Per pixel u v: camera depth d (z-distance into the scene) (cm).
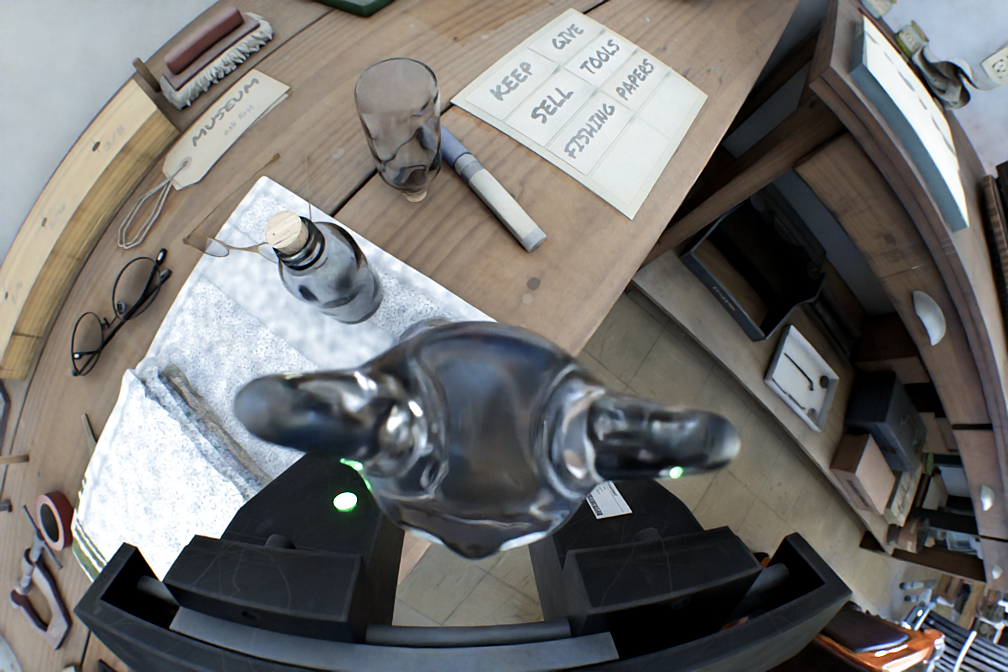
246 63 22.7
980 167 32.3
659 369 105.0
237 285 20.3
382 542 6.5
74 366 16.4
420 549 20.2
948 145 21.2
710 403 106.1
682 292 87.3
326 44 23.9
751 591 5.4
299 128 22.6
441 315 21.9
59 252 15.7
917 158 19.9
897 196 25.0
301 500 6.9
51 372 16.7
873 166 25.3
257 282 20.5
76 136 19.0
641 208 25.3
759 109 78.4
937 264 23.9
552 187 24.5
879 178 25.6
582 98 25.9
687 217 56.6
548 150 24.7
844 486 87.4
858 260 89.0
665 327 107.1
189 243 18.6
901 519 82.5
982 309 20.9
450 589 88.6
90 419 17.3
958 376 29.9
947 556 63.1
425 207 23.0
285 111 22.6
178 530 13.6
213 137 21.3
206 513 14.1
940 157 19.3
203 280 19.9
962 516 70.4
